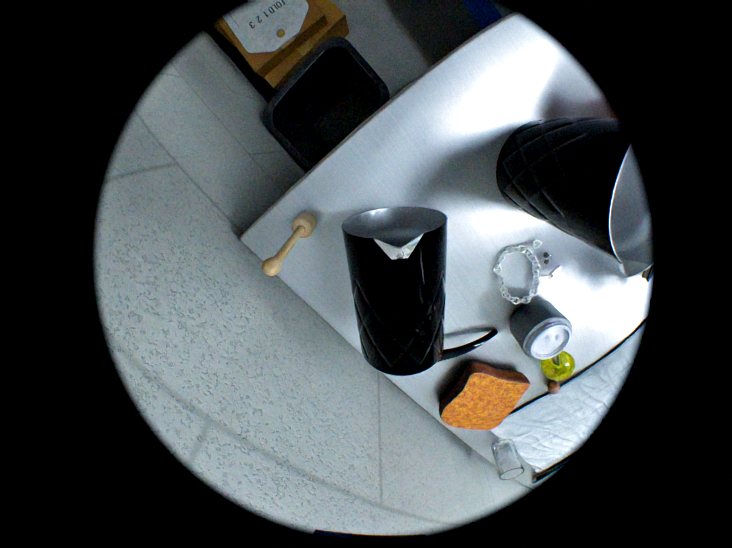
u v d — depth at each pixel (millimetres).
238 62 801
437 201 247
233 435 160
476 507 354
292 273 280
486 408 347
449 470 372
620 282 289
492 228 259
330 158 230
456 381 358
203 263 231
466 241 265
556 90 201
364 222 245
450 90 205
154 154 245
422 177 237
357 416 284
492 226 258
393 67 887
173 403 140
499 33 183
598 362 350
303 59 762
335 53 597
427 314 201
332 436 235
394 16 808
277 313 280
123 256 163
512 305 300
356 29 829
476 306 300
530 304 293
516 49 188
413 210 243
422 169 234
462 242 265
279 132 630
